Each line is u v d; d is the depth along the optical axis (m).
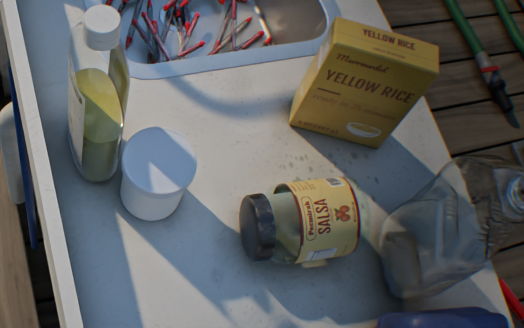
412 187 0.726
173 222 0.720
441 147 0.748
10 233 1.514
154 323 0.673
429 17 1.912
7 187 1.563
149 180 0.651
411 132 0.758
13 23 0.731
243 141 0.760
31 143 0.666
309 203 0.635
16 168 1.361
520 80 1.803
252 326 0.667
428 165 0.738
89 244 0.713
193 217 0.722
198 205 0.728
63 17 0.844
